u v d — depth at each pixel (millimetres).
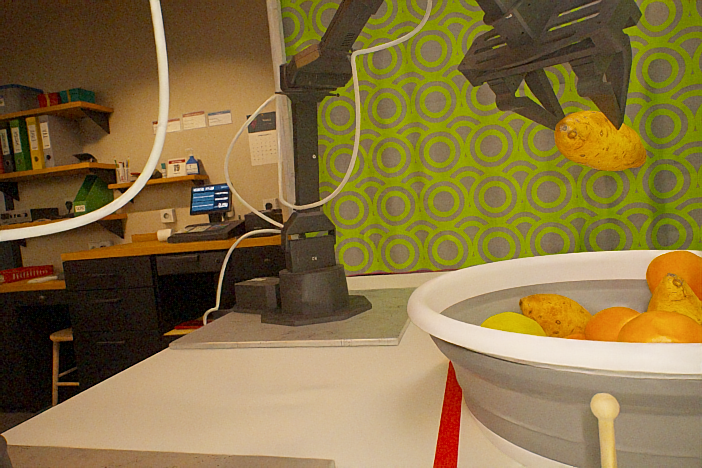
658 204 1176
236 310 981
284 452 426
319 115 1362
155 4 326
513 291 586
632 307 554
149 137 3074
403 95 1303
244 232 2636
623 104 407
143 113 3068
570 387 298
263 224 2547
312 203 894
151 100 3046
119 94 3097
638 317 347
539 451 347
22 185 3345
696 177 1147
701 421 283
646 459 305
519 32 382
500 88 442
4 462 272
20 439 506
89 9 3092
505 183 1246
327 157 1361
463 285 554
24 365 2873
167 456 417
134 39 3035
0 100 3037
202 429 488
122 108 3101
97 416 546
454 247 1299
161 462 408
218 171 2981
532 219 1253
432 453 401
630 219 1194
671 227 1185
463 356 362
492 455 390
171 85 3004
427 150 1287
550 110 464
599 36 337
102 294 2572
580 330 494
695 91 1130
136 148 3104
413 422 459
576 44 365
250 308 963
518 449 364
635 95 1156
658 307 424
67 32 3147
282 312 891
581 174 1221
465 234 1288
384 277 1297
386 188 1331
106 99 3123
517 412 350
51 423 539
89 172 3185
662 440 295
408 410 486
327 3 1326
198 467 394
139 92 3061
